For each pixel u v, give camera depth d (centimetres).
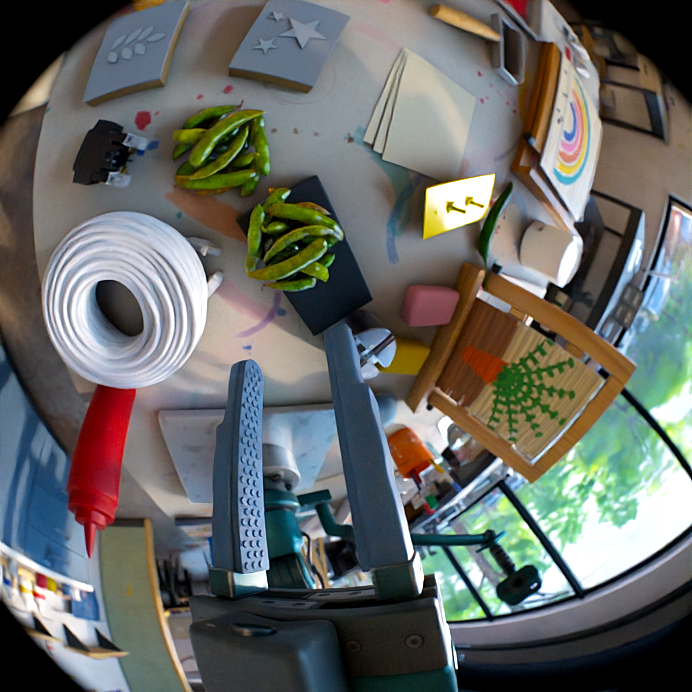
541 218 34.4
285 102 13.5
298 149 17.1
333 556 605.9
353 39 9.9
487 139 21.5
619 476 1279.4
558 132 19.4
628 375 21.6
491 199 28.2
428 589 5.1
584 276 132.5
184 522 44.2
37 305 45.2
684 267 716.1
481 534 39.8
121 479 120.8
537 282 46.4
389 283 30.9
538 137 20.1
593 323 95.8
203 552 267.1
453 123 19.0
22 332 43.3
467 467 262.4
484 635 185.6
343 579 510.3
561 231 29.3
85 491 10.6
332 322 27.7
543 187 25.5
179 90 8.6
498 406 39.5
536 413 34.4
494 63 11.9
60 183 7.2
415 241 28.4
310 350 32.3
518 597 25.0
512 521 2539.7
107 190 11.0
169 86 7.8
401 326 36.7
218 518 7.3
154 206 14.6
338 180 20.5
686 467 54.6
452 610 486.1
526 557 2203.7
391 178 22.1
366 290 26.9
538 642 112.1
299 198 18.1
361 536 6.1
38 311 46.6
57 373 64.6
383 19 8.1
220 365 27.7
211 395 29.7
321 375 36.0
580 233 97.5
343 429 8.2
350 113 16.1
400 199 24.1
